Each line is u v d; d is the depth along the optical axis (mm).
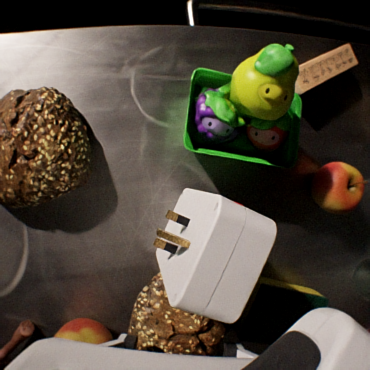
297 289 264
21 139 181
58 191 209
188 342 215
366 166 315
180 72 255
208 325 231
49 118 193
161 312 222
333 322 55
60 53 226
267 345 284
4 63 214
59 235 230
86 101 234
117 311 243
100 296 239
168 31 251
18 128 181
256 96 175
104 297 240
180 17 1138
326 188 249
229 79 215
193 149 208
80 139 212
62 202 230
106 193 240
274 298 247
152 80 248
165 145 252
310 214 293
